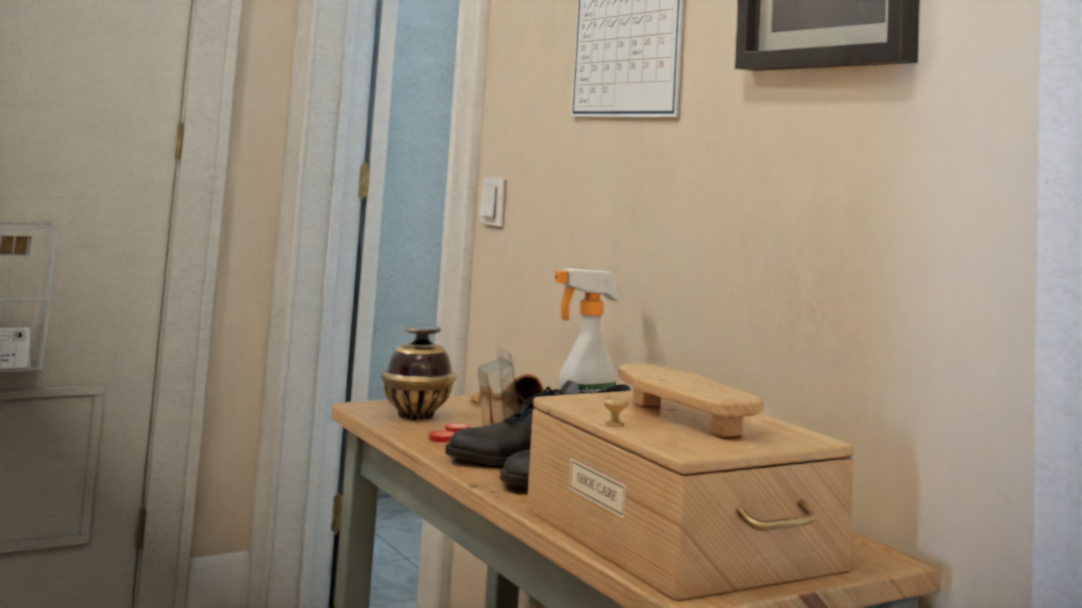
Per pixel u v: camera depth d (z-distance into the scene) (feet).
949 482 4.077
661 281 5.626
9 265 9.319
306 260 10.128
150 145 9.923
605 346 5.969
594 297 5.603
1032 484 3.800
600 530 3.933
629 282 5.852
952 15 4.297
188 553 9.762
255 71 10.410
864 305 4.504
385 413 5.796
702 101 5.511
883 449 4.345
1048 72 3.824
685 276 5.472
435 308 14.313
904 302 4.338
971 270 4.098
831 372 4.612
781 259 4.929
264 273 10.322
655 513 3.679
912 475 4.217
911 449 4.234
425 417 5.715
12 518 9.201
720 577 3.626
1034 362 3.844
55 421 9.405
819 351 4.680
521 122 6.985
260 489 10.035
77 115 9.651
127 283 9.752
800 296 4.807
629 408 4.303
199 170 10.055
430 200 14.381
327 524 10.055
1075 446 3.611
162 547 9.687
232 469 10.065
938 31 4.344
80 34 9.707
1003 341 3.954
